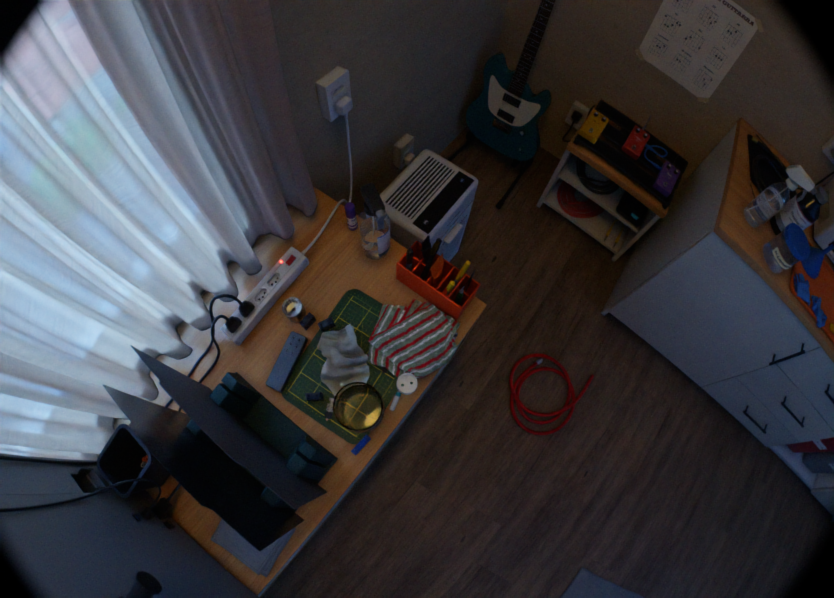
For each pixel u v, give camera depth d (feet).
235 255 2.793
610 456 4.723
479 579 4.218
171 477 2.708
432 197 3.870
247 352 3.055
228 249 2.727
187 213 2.387
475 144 6.108
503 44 4.918
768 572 3.993
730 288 3.218
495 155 6.056
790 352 3.053
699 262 3.314
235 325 2.928
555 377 5.033
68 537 1.383
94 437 2.296
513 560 4.300
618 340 5.211
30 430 1.630
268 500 2.372
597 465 4.687
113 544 1.679
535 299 5.348
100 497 1.973
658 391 5.001
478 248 5.543
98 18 0.904
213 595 2.009
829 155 2.607
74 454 2.264
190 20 1.284
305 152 3.250
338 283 3.255
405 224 3.779
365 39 2.827
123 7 0.964
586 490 4.585
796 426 3.631
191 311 2.602
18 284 1.406
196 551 2.376
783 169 3.044
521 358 5.061
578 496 4.561
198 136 1.996
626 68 4.025
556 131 5.681
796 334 2.849
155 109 1.418
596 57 4.184
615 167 4.279
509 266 5.479
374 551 4.305
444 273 3.235
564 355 5.125
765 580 3.948
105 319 1.932
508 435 4.796
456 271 3.068
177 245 2.125
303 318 3.042
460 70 4.633
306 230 3.391
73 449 2.039
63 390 1.786
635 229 4.836
